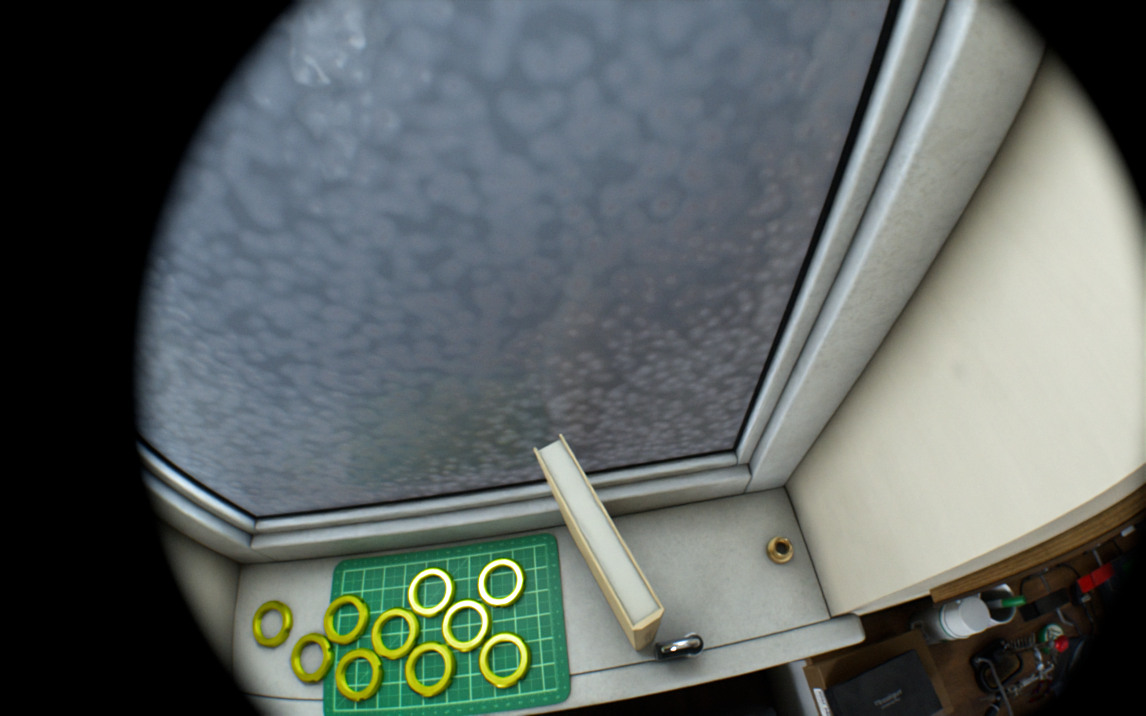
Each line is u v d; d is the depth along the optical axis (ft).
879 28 0.591
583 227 0.795
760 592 1.628
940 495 0.967
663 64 0.597
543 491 1.601
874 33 0.597
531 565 1.658
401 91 0.556
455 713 1.359
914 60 0.593
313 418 1.086
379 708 1.346
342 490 1.423
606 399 1.264
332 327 0.862
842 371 1.183
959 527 0.914
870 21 0.582
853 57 0.624
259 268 0.716
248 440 1.106
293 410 1.044
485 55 0.545
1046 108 0.579
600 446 1.490
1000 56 0.544
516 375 1.101
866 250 0.843
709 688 4.405
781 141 0.725
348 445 1.214
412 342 0.943
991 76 0.571
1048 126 0.585
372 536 1.539
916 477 1.047
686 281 0.949
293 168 0.599
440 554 1.667
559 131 0.649
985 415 0.818
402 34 0.500
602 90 0.612
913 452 1.049
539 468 1.540
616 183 0.737
